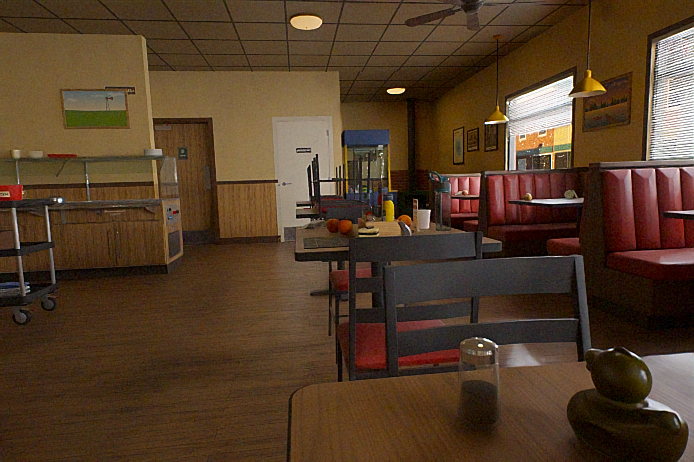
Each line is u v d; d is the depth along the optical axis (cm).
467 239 121.4
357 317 123.4
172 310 342.7
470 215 628.1
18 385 219.2
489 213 478.6
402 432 39.4
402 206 968.5
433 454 36.1
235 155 708.1
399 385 48.4
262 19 482.3
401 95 928.4
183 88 687.6
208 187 718.0
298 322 302.5
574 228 446.2
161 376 223.2
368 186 329.8
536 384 47.7
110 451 161.1
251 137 708.3
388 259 118.2
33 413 191.0
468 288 79.8
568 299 338.9
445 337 78.3
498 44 599.9
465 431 39.3
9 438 172.4
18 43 506.2
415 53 628.2
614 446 34.0
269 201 722.7
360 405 44.3
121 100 524.8
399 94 919.3
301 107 713.2
